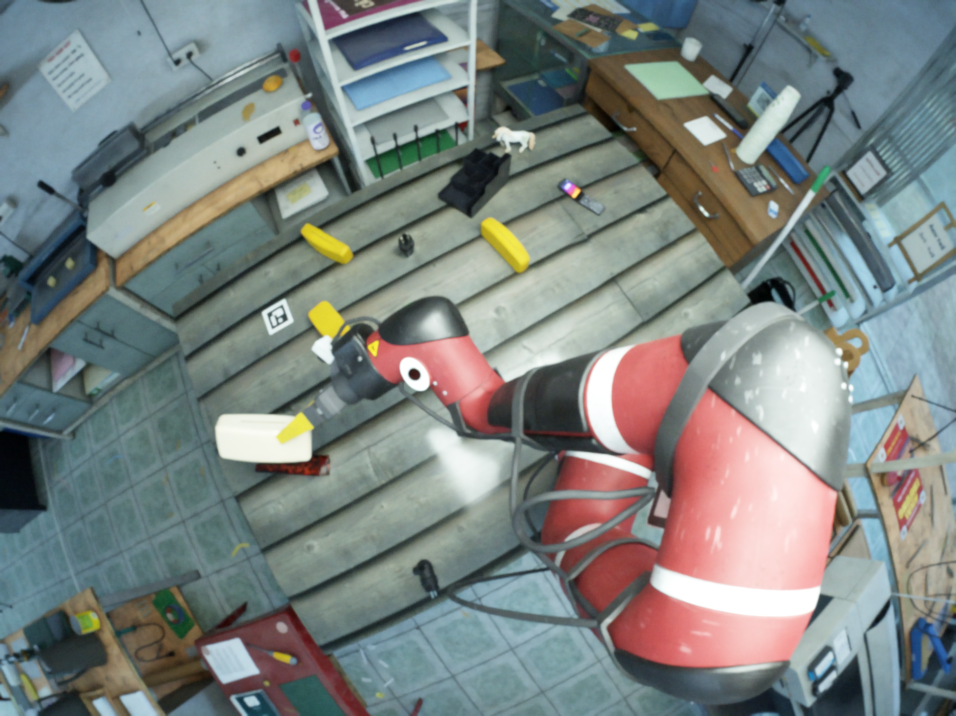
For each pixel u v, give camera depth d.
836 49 1.146
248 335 0.960
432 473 0.881
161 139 1.044
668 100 1.164
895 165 1.204
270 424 0.605
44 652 0.415
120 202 0.960
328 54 0.802
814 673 0.545
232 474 0.855
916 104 0.874
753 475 0.154
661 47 1.298
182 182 1.062
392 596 0.793
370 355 0.526
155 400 1.679
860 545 1.313
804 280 2.009
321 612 0.769
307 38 0.970
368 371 0.529
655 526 0.448
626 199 1.116
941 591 0.660
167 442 1.621
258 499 0.842
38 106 0.620
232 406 0.904
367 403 0.922
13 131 0.587
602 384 0.289
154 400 1.679
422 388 0.517
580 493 0.262
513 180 1.119
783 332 0.172
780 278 1.756
